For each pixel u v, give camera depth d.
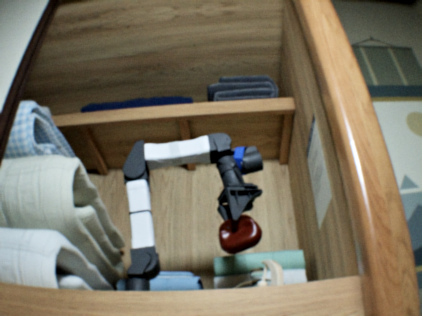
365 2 2.052
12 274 0.923
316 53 1.030
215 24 1.697
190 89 2.018
